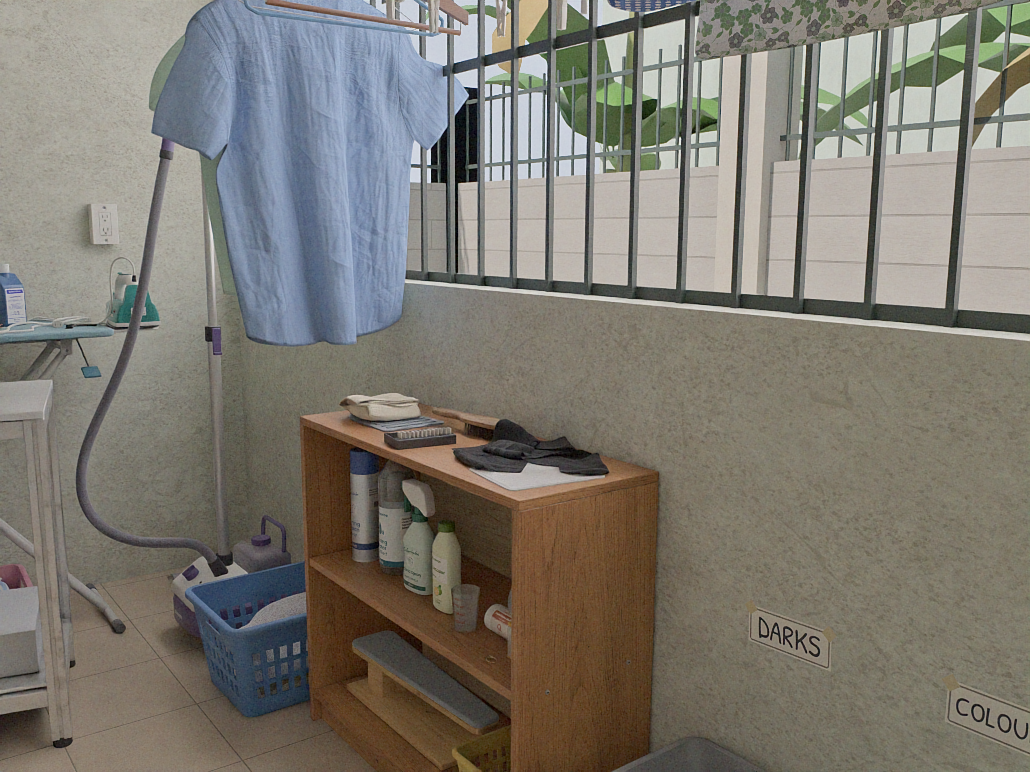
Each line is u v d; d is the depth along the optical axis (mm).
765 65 4198
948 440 1166
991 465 1125
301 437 2036
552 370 1795
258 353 3011
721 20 1196
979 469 1137
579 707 1544
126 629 2627
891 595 1252
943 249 3677
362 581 1938
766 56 4188
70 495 2876
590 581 1517
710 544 1509
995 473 1122
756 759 1473
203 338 3057
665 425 1565
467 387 2040
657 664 1637
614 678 1585
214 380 2475
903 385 1208
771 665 1431
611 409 1669
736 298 1504
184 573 2540
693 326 1492
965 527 1159
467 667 1577
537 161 5765
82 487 2361
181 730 2097
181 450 3065
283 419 2896
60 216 2748
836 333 1282
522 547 1419
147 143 2865
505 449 1683
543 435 1837
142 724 2120
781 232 4291
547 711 1501
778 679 1422
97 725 2113
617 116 6423
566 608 1493
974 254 3579
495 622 1661
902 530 1230
